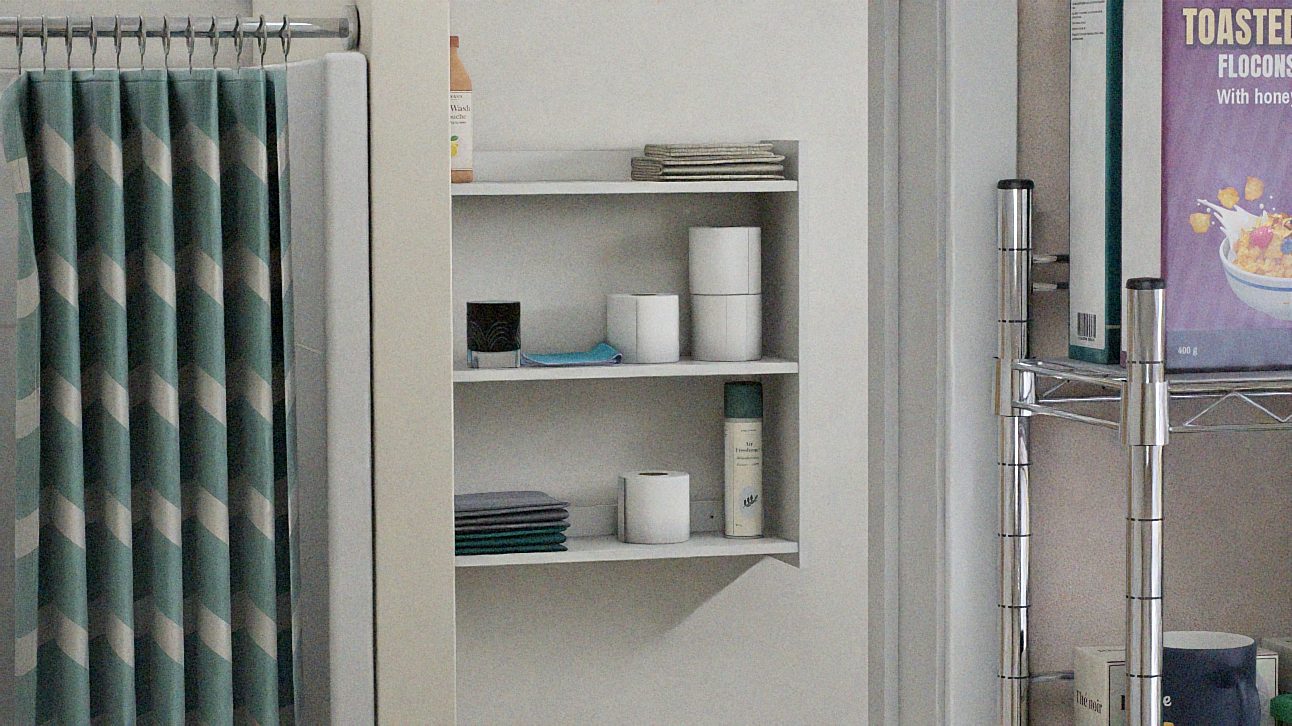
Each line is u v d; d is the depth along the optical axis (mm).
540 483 5045
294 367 4072
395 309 4016
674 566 5111
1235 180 2201
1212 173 2195
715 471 5118
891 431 2455
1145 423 2127
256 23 4030
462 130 4849
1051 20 2382
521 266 5013
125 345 3976
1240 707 2180
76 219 4070
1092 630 2424
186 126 4055
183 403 4113
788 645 5169
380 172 3999
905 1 2420
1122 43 2236
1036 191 2388
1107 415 2415
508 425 5025
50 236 3966
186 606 4133
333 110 3979
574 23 5009
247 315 4030
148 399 4030
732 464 4999
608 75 5028
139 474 4098
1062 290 2361
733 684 5150
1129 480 2140
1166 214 2187
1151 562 2138
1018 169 2383
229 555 4148
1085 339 2313
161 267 3965
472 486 5017
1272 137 2207
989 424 2376
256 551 4035
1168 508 2433
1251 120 2201
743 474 4995
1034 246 2391
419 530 4043
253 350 4017
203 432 4013
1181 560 2439
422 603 4051
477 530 4838
